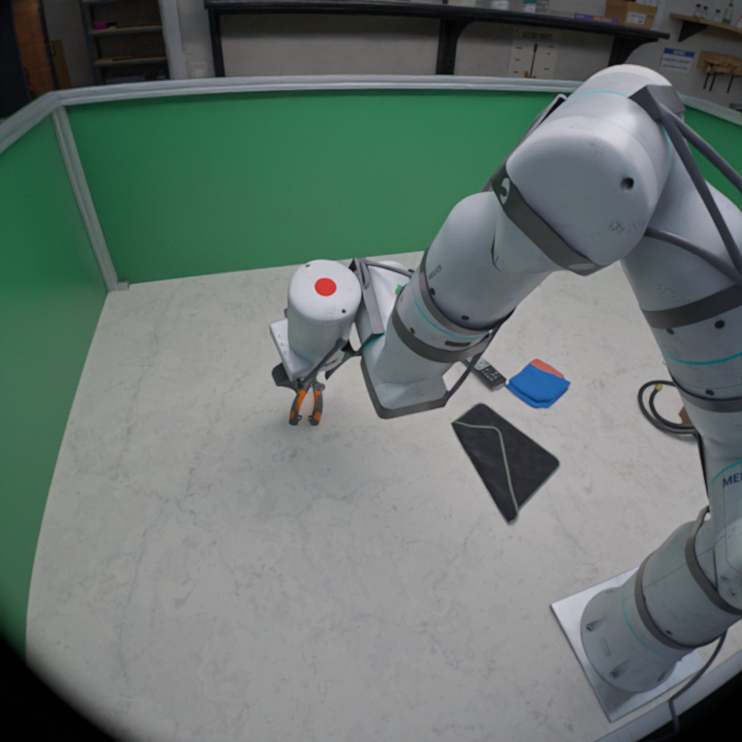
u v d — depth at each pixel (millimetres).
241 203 1254
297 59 1773
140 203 1164
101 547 681
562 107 300
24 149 813
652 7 1812
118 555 675
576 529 766
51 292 888
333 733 512
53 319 883
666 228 327
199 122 1095
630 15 1817
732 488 396
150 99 1026
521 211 289
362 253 1474
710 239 311
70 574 638
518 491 822
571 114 272
